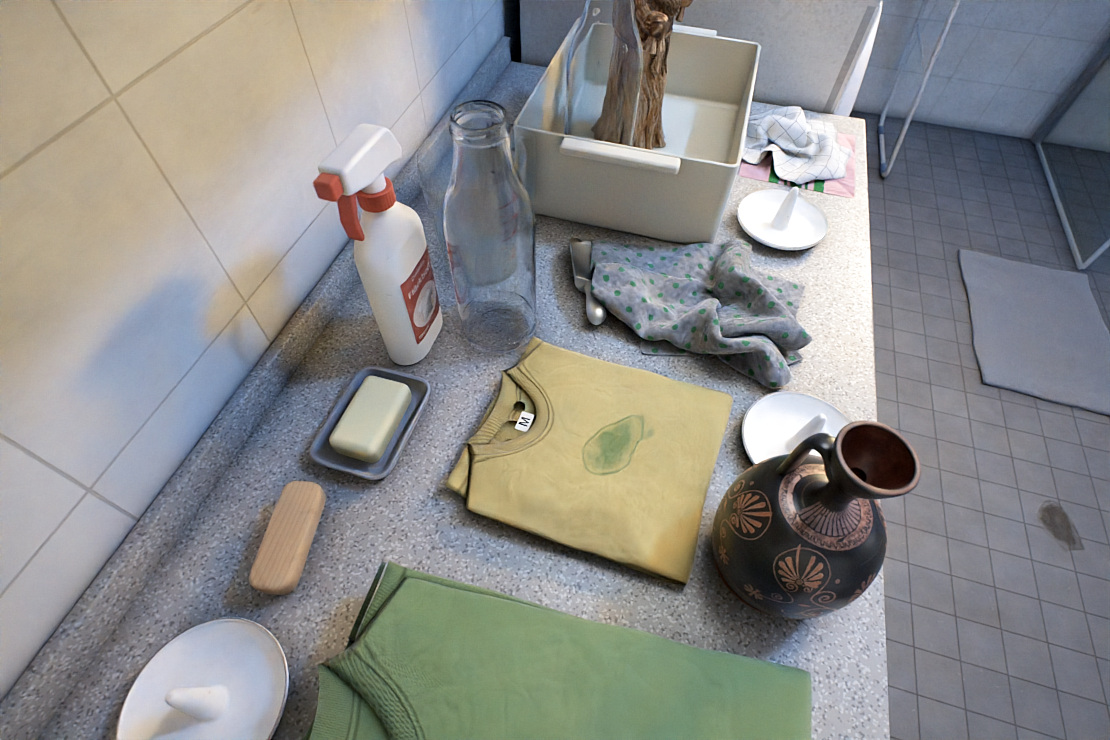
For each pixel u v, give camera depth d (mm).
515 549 502
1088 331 1831
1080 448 1590
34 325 358
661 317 640
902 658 1272
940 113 2504
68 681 429
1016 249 2067
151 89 394
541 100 748
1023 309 1887
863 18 817
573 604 476
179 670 440
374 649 393
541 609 411
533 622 404
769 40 874
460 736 363
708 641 461
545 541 507
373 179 450
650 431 547
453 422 577
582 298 679
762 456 555
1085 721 1205
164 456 486
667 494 519
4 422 355
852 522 389
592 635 398
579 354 611
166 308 451
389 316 546
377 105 666
